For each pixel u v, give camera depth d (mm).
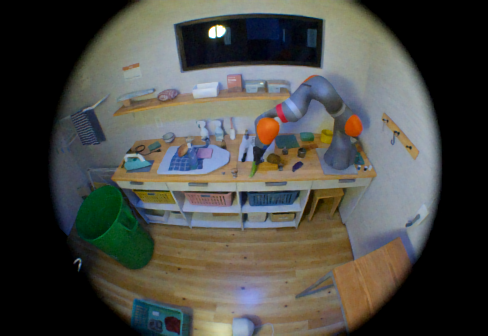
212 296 1397
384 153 1186
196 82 1434
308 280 1456
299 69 1331
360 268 660
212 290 1444
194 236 1895
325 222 1922
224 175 1377
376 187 1306
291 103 936
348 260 1535
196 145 1626
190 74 1383
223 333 1108
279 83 1291
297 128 1716
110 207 1566
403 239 852
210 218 2003
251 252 1741
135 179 1388
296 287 1420
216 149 1564
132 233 1295
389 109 1056
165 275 1534
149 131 1769
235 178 1351
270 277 1527
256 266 1623
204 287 1465
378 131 1253
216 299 1375
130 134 1790
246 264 1645
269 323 1173
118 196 1493
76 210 2010
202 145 1620
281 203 1702
